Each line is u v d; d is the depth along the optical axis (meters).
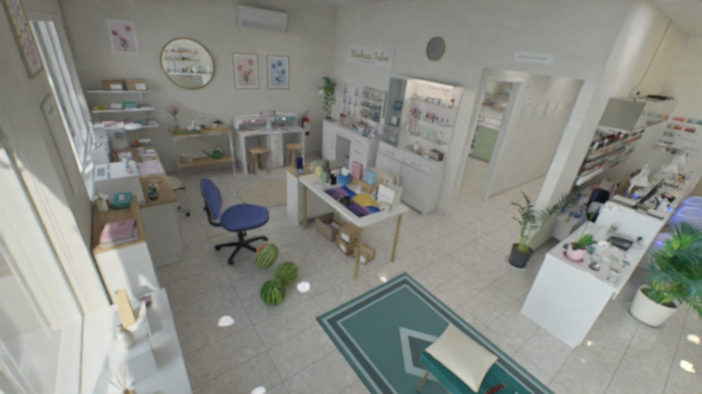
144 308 1.947
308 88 6.049
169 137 4.889
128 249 2.051
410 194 4.758
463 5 3.762
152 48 4.294
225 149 5.528
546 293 2.777
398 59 4.794
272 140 5.510
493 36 3.554
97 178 2.543
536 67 3.263
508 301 3.153
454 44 3.973
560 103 5.695
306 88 6.022
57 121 1.882
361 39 5.379
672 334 2.936
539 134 5.705
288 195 4.093
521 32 3.306
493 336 2.732
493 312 2.995
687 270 2.735
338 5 5.639
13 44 1.415
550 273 2.711
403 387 2.234
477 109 4.033
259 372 2.240
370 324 2.723
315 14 5.528
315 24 5.604
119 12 3.931
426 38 4.297
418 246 3.909
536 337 2.764
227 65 4.982
